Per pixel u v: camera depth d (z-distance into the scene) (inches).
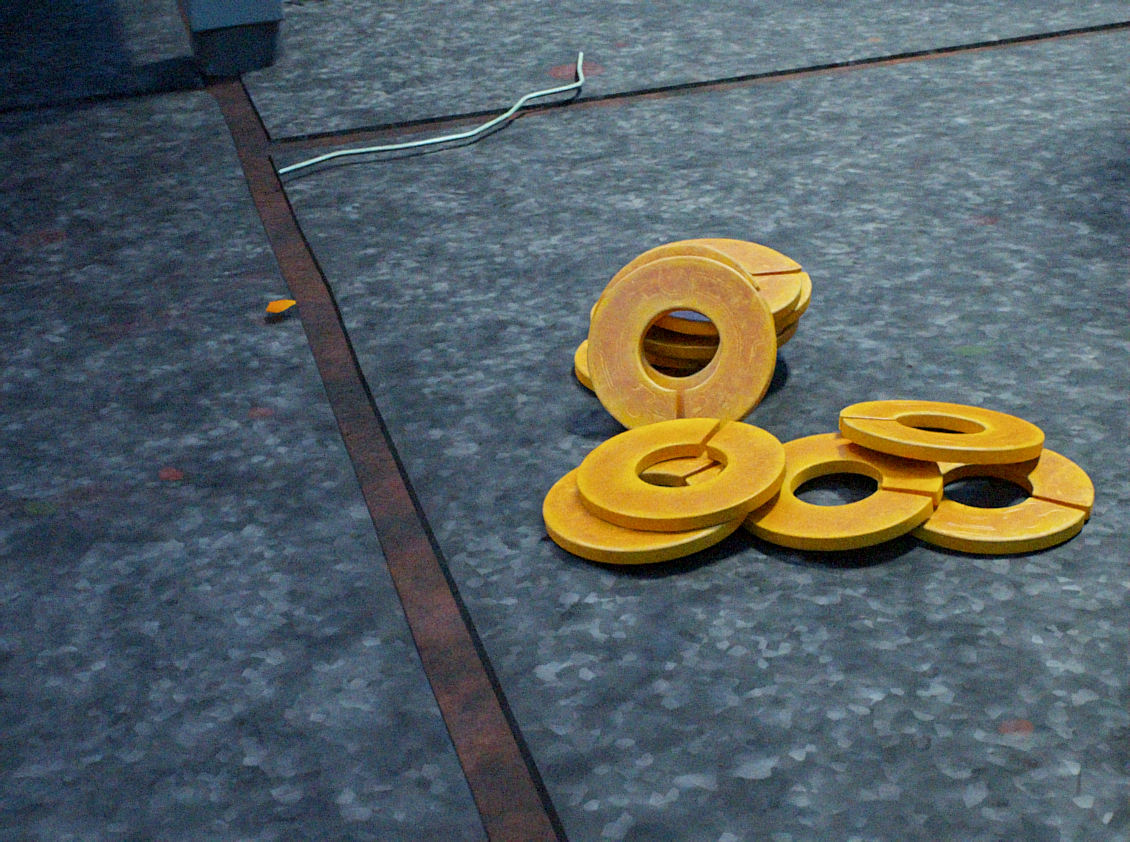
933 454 15.06
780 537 14.74
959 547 14.62
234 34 31.32
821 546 14.56
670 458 15.95
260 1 31.18
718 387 16.56
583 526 15.04
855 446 15.90
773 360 16.46
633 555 14.57
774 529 14.77
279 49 32.06
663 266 16.94
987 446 15.10
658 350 17.36
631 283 17.03
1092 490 15.14
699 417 16.58
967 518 14.83
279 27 32.02
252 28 31.39
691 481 15.50
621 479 15.41
